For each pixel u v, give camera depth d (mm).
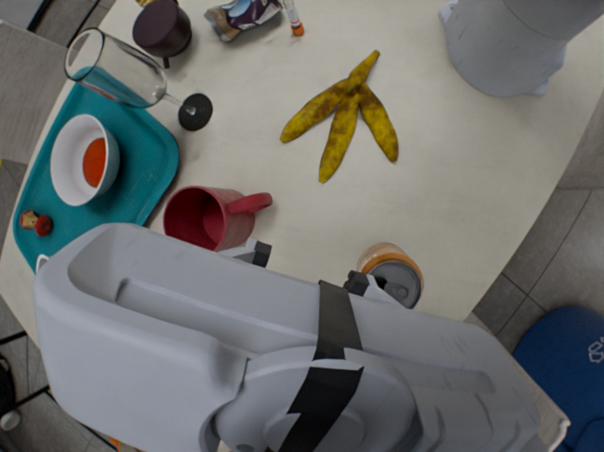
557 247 983
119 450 377
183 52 420
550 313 979
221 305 98
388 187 380
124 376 63
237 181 414
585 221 953
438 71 360
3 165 1479
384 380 73
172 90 425
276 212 406
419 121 369
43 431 1590
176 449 73
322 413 73
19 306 525
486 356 117
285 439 78
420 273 279
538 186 344
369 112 369
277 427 76
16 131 657
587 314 847
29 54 562
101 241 99
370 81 376
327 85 386
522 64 270
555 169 338
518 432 76
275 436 78
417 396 84
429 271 376
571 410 590
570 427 562
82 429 1478
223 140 414
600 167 460
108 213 451
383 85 374
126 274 92
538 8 184
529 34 220
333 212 394
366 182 385
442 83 360
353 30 376
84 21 1068
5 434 1734
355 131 384
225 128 413
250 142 408
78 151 434
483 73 320
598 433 449
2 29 452
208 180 421
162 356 61
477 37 286
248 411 77
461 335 128
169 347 61
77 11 1323
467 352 116
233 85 408
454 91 358
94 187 438
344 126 375
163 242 119
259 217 411
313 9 383
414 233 378
